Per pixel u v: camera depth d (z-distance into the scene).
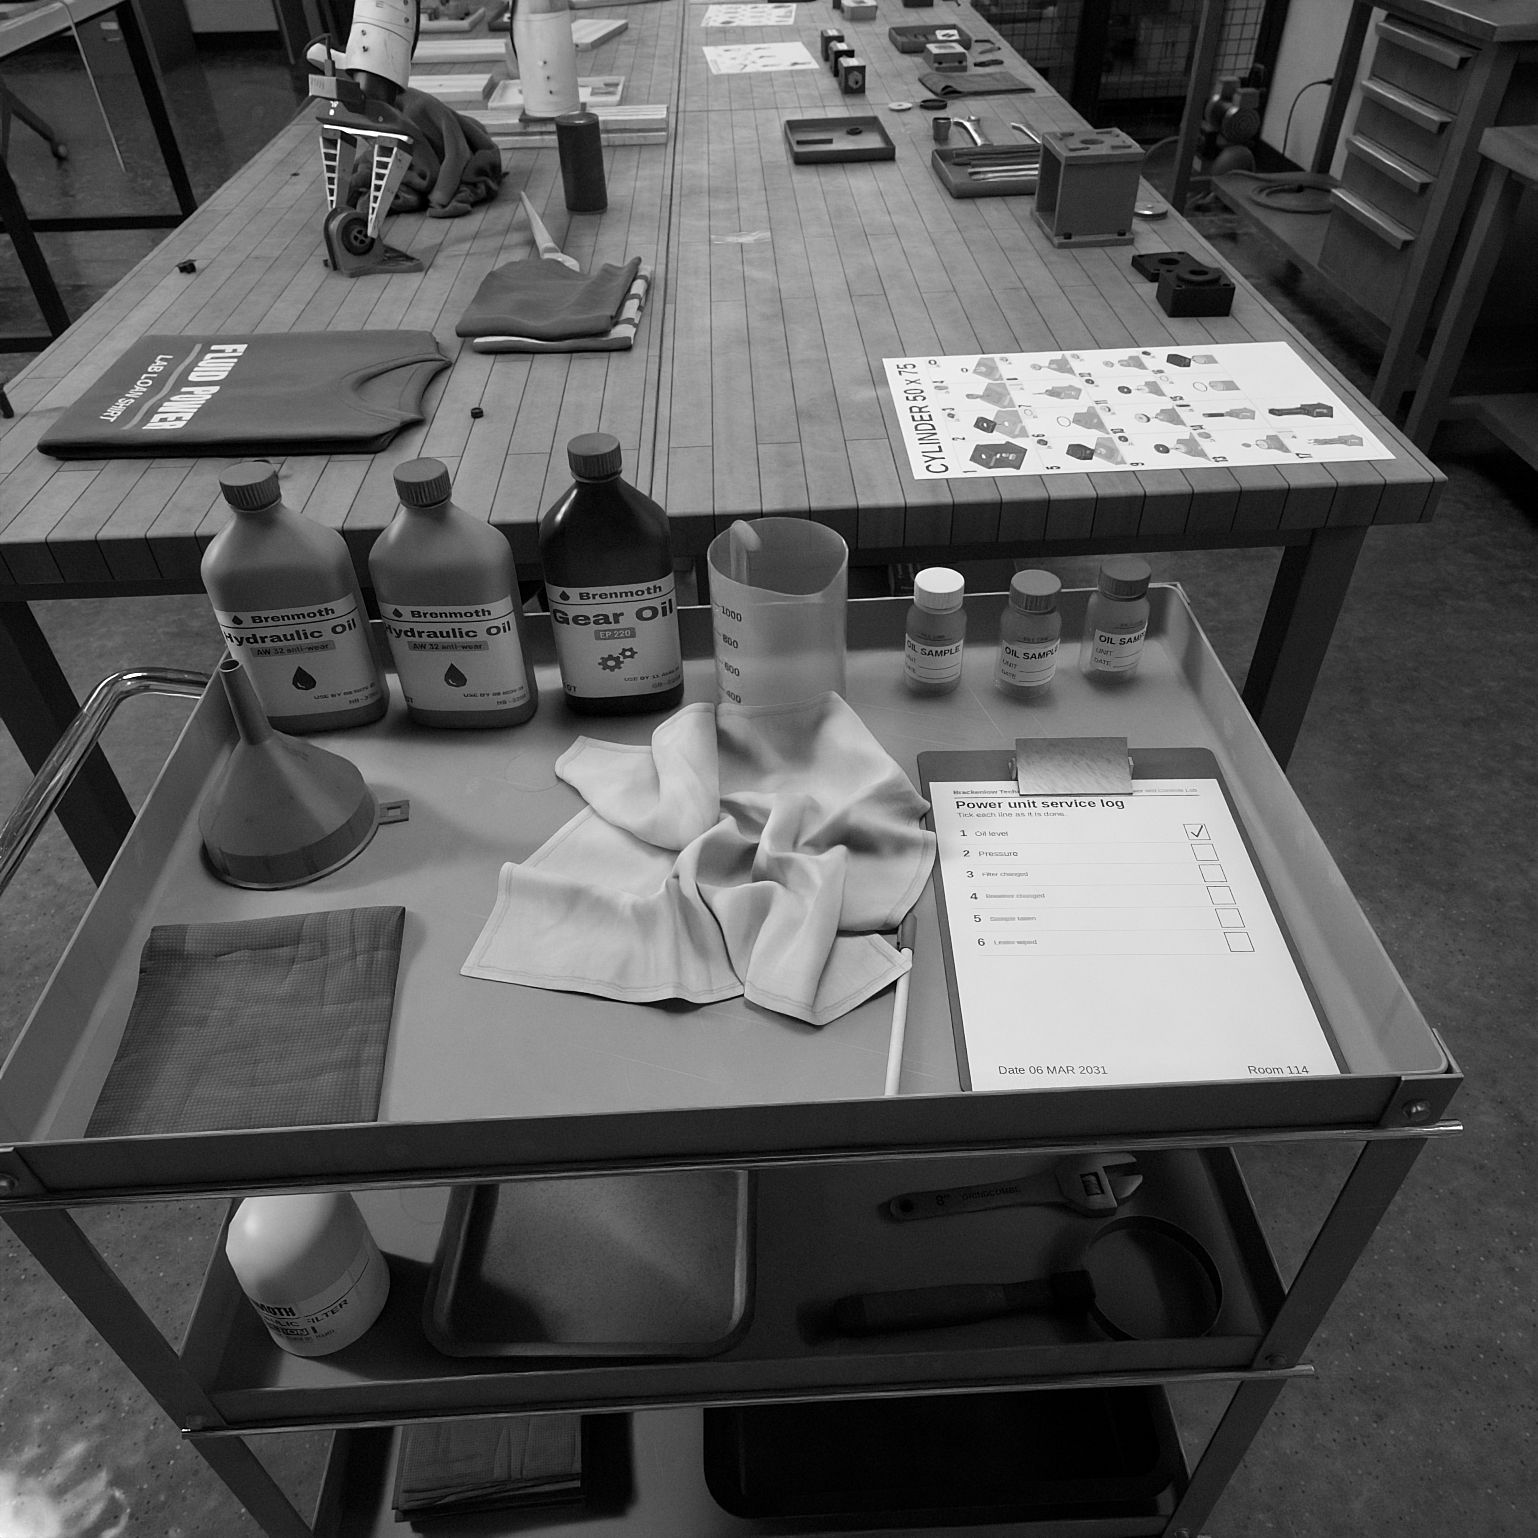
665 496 1.067
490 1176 0.665
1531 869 1.932
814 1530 1.123
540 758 0.952
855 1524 1.126
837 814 0.850
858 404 1.205
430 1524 1.136
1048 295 1.423
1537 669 2.336
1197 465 1.083
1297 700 1.252
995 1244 0.961
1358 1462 1.284
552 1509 1.141
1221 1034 0.729
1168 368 1.249
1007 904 0.815
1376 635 2.438
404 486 0.853
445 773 0.941
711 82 2.360
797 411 1.196
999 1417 1.190
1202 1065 0.713
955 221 1.649
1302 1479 1.272
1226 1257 0.949
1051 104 2.144
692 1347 0.881
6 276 4.361
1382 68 2.913
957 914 0.809
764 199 1.753
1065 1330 0.908
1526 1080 1.635
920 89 2.264
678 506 1.053
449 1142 0.654
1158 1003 0.748
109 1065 0.738
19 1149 0.641
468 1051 0.738
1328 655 2.390
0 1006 1.802
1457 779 2.101
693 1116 0.648
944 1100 0.648
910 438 1.142
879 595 2.211
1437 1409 1.322
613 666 0.956
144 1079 0.720
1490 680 2.314
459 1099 0.712
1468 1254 1.453
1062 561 2.691
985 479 1.076
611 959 0.780
